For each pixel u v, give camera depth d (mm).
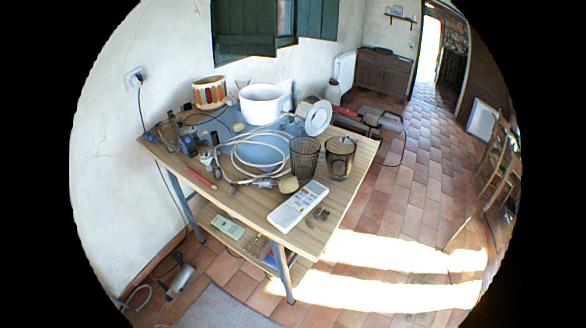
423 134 2375
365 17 2765
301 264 969
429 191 1646
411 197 1597
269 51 869
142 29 552
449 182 1731
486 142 2366
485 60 1760
